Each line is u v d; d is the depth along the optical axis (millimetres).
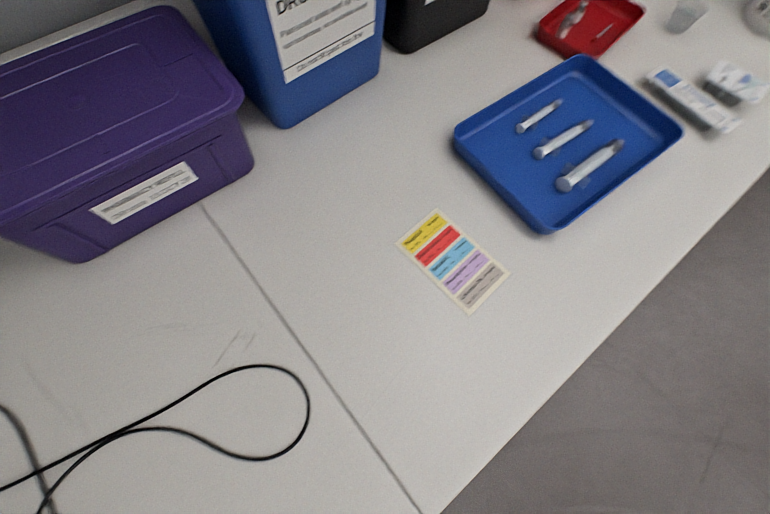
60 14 407
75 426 339
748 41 586
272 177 455
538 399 360
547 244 429
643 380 1246
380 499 323
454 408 355
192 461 330
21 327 373
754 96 502
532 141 487
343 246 420
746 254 1452
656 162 482
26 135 324
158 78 356
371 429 345
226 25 364
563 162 474
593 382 1239
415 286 403
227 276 402
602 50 561
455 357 374
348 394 357
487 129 493
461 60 549
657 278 416
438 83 528
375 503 322
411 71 536
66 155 317
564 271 416
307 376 362
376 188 453
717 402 1225
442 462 336
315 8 370
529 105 512
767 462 1157
